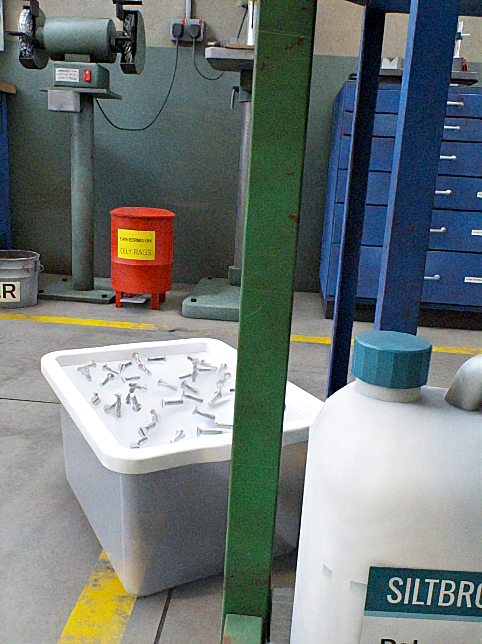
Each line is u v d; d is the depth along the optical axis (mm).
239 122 2741
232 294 2492
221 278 2823
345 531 328
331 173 2520
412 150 534
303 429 832
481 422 344
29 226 2932
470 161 2173
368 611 330
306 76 414
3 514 990
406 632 333
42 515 994
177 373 1095
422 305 2329
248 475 490
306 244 2849
